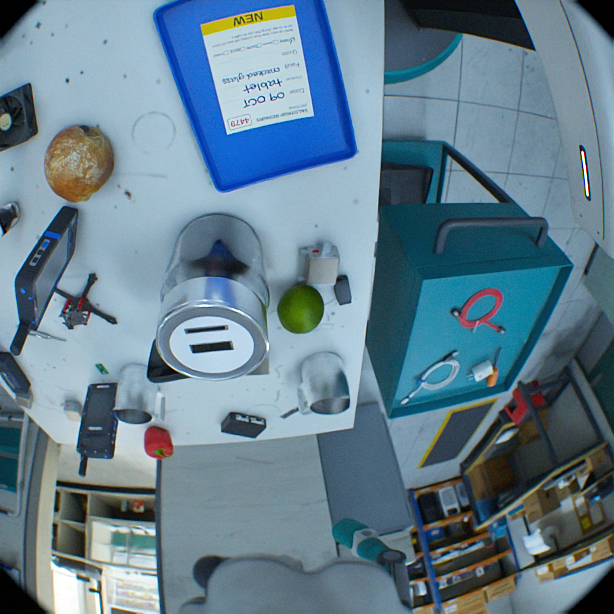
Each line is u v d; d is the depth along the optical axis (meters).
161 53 0.325
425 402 0.943
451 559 3.484
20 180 0.381
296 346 0.691
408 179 1.185
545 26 0.143
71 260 0.492
